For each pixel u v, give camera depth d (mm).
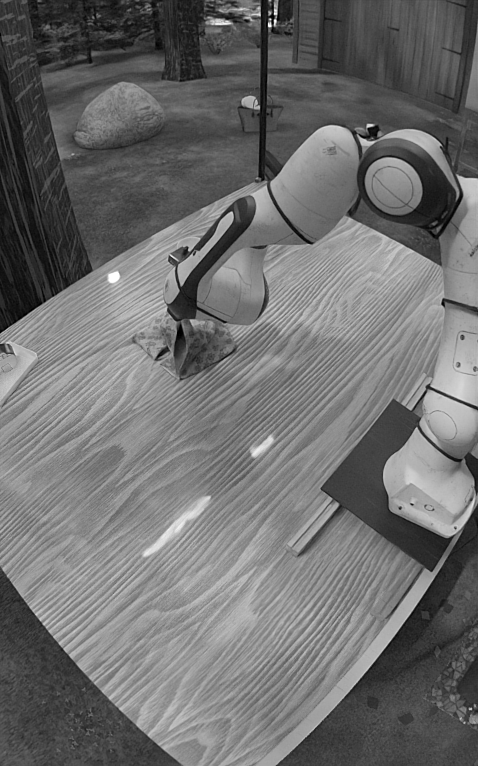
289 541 805
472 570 1416
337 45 5547
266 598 764
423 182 410
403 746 1013
